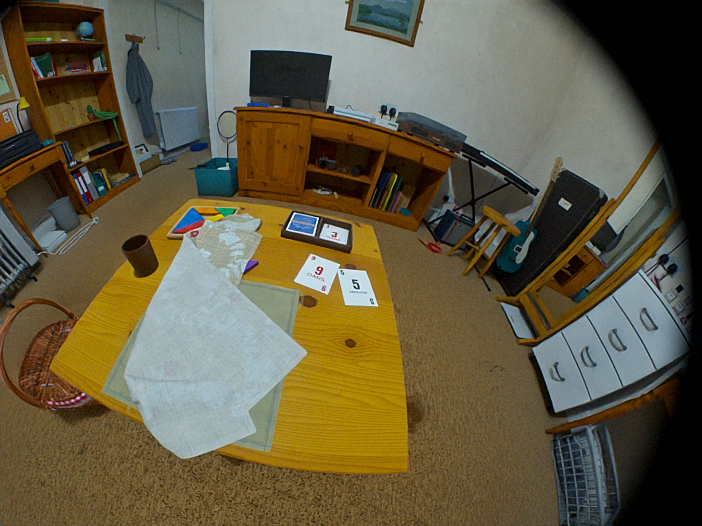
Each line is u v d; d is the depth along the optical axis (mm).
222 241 379
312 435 197
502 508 316
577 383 399
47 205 1010
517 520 260
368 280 361
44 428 380
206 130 3064
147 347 222
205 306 284
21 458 274
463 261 1304
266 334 271
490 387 657
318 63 804
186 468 444
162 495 377
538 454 414
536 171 842
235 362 240
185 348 242
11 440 292
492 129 871
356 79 940
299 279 345
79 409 468
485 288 1124
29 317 630
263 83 940
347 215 1463
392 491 433
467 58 566
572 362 454
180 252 349
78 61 599
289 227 418
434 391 654
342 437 196
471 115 869
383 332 292
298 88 953
